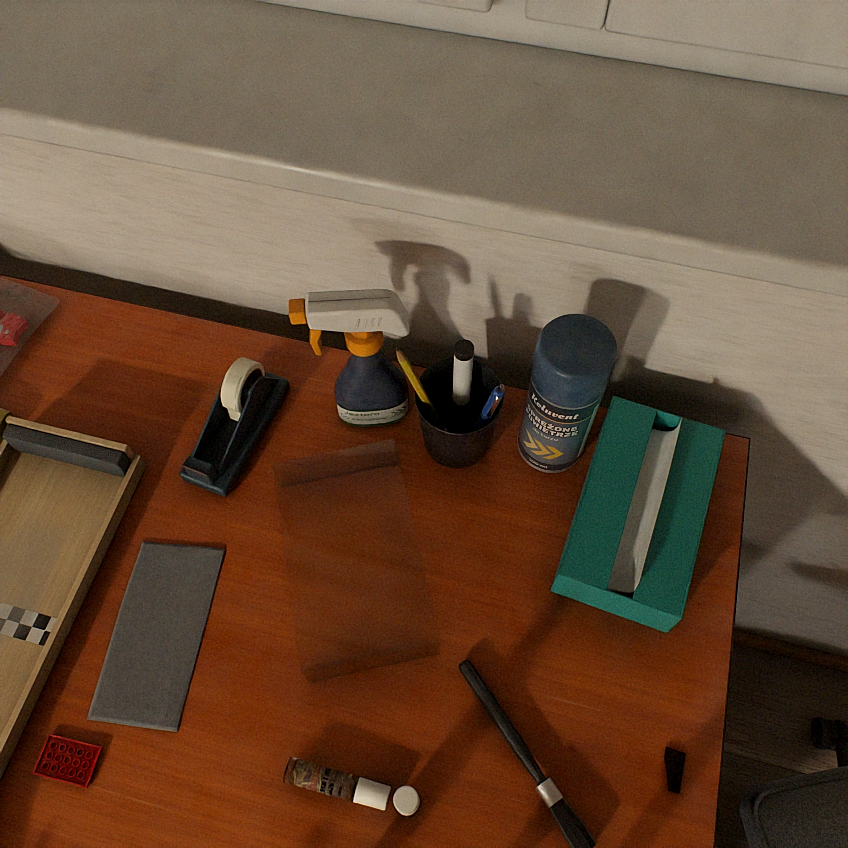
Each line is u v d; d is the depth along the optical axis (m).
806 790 0.911
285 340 0.864
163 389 0.838
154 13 0.701
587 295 0.733
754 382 0.780
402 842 0.639
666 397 0.842
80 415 0.825
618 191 0.597
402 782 0.660
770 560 1.124
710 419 0.856
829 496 0.930
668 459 0.740
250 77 0.661
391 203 0.620
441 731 0.678
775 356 0.738
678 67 0.654
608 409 0.776
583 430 0.719
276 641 0.715
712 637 0.710
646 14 0.599
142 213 0.803
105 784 0.663
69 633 0.721
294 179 0.626
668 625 0.694
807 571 1.123
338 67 0.665
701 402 0.833
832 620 1.255
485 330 0.823
